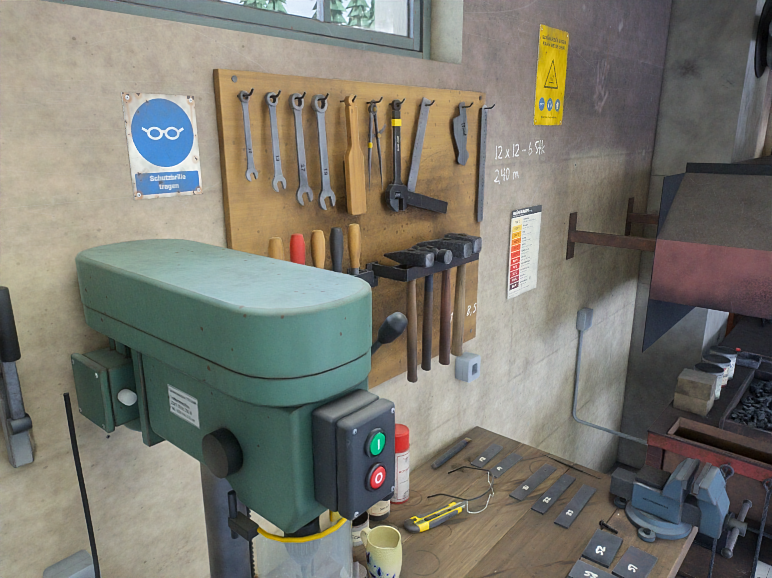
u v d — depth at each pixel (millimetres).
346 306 582
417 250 1298
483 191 1629
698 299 1842
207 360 609
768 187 1826
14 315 806
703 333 2830
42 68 780
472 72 1542
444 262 1319
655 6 2488
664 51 2679
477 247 1424
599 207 2406
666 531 1365
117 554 990
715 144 2635
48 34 779
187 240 895
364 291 613
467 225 1621
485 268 1775
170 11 998
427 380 1635
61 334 857
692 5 2585
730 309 1789
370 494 600
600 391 2836
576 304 2399
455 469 1606
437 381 1677
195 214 990
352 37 1338
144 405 800
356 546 1339
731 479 1901
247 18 1122
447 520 1427
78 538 932
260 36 1027
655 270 1909
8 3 740
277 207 1099
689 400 2154
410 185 1368
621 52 2294
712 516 1306
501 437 1812
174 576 1088
